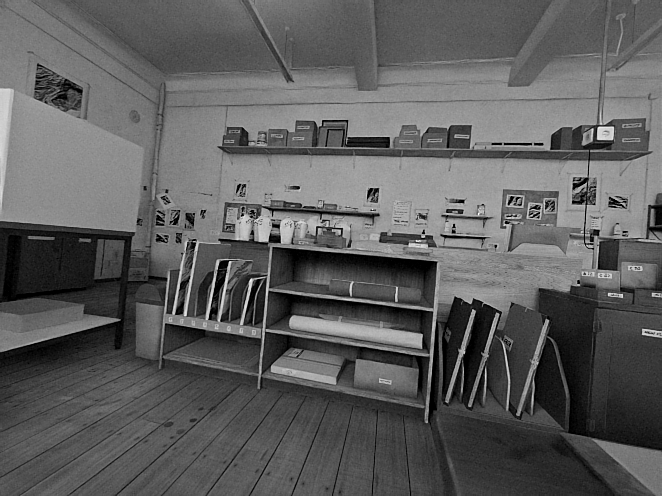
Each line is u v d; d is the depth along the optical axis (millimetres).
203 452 1215
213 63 5006
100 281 4810
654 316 1321
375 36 4010
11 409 1384
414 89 4739
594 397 1359
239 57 4780
